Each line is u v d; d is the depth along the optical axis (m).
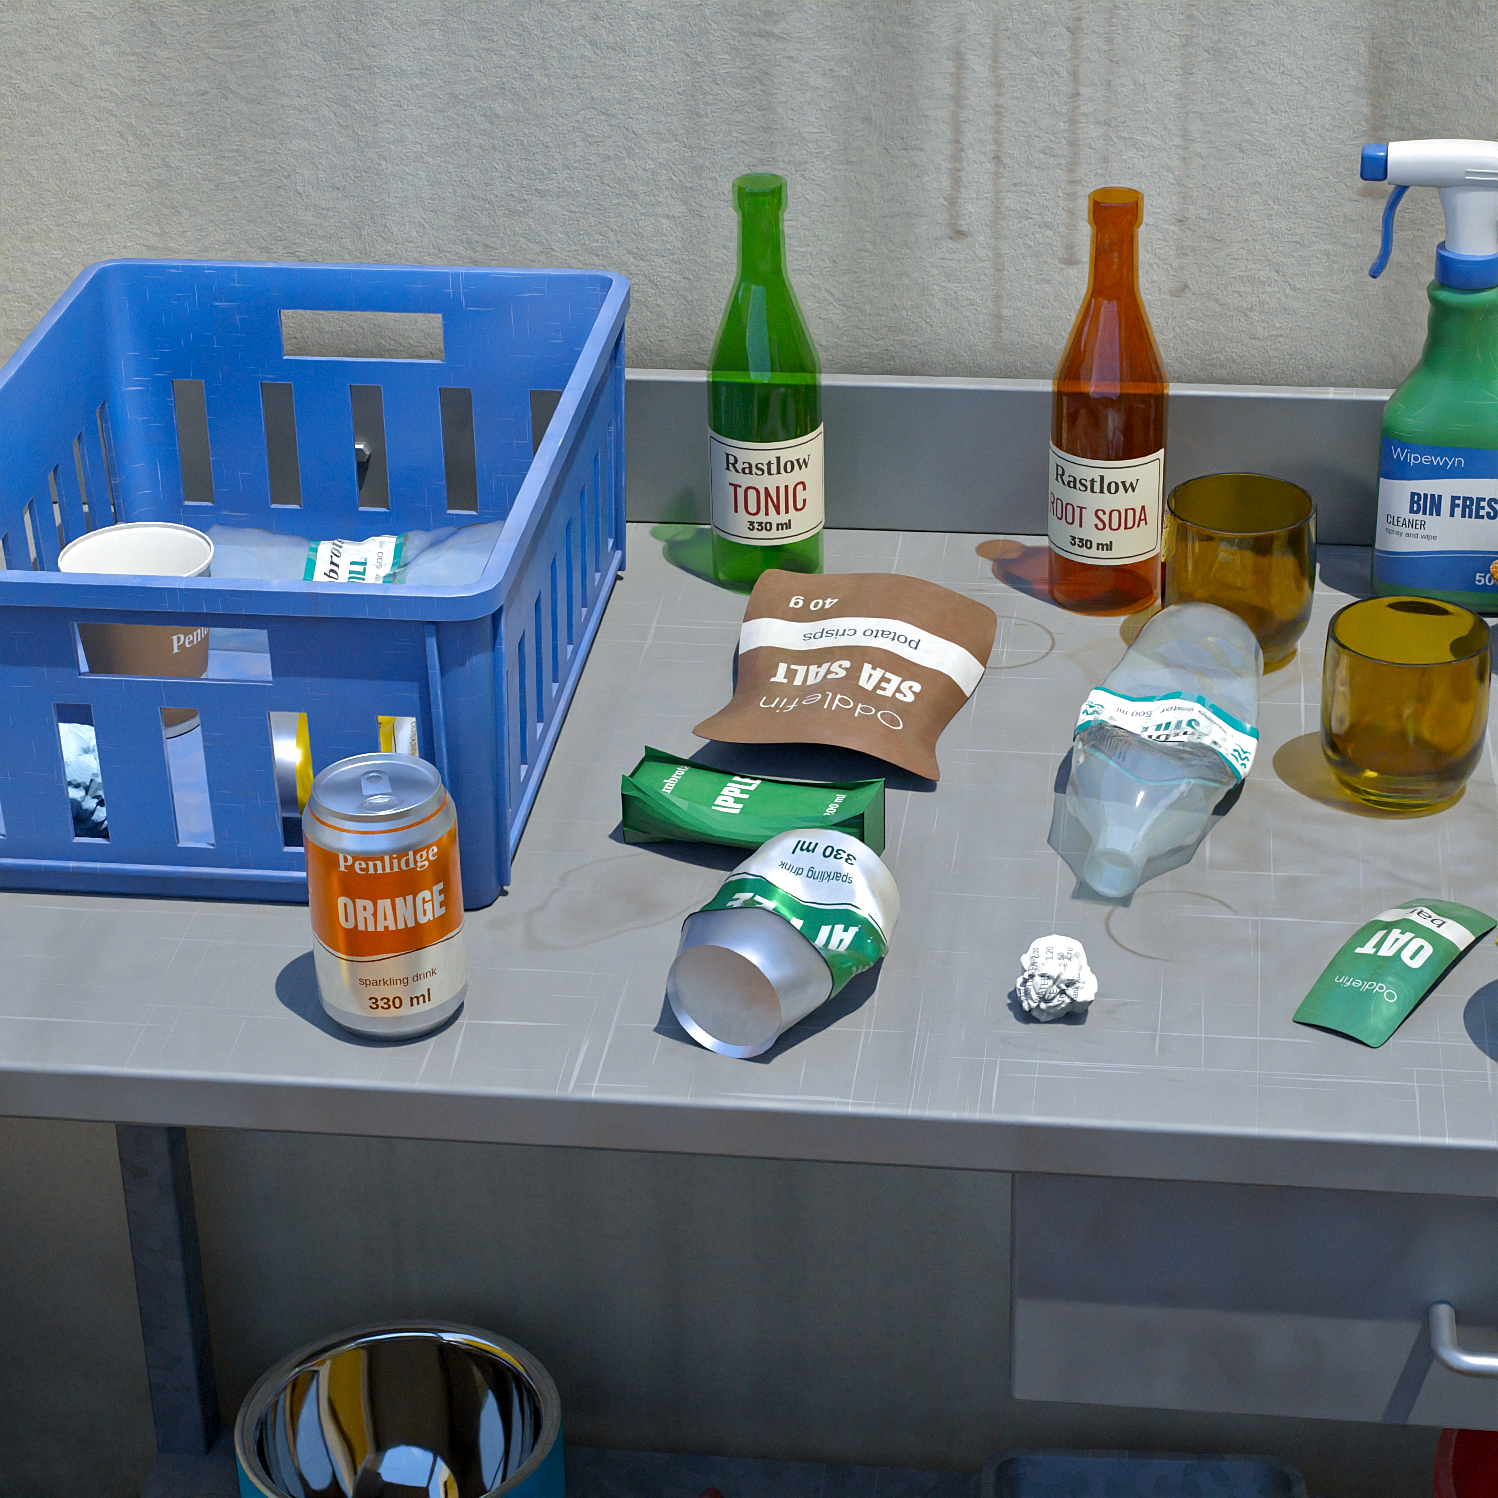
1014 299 1.931
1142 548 1.861
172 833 1.620
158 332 1.917
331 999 1.521
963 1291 2.257
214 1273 2.329
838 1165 2.223
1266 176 1.879
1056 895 1.624
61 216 1.981
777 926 1.500
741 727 1.731
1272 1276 1.509
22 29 1.930
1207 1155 1.462
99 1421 2.404
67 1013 1.555
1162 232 1.902
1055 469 1.856
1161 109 1.869
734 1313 2.289
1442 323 1.805
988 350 1.947
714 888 1.637
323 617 1.551
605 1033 1.530
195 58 1.926
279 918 1.622
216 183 1.959
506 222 1.948
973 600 1.839
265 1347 2.354
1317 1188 1.464
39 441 1.804
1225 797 1.701
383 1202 2.283
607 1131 1.496
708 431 1.887
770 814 1.642
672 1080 1.497
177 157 1.955
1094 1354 1.541
